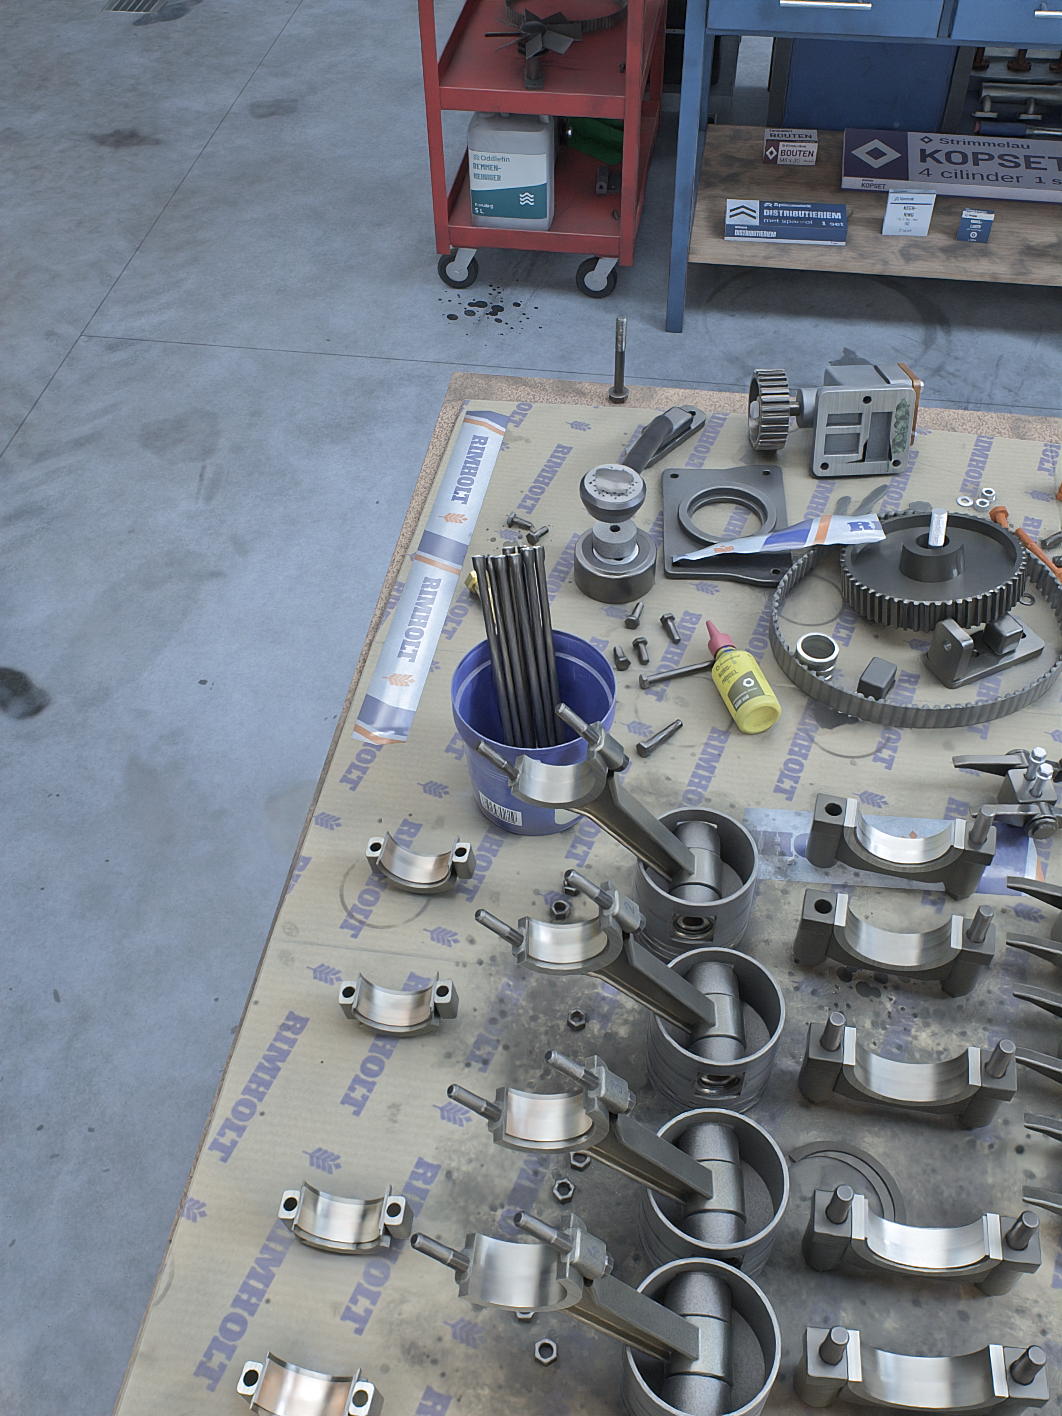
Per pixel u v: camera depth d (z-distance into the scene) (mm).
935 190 3163
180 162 3775
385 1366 852
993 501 1396
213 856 2197
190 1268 894
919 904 1072
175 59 4228
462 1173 934
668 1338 763
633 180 2972
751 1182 896
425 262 3400
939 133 3448
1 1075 1947
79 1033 1990
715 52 3631
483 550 1360
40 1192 1832
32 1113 1908
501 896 1084
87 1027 1996
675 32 3587
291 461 2877
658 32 3407
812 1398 811
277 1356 857
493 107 2902
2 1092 1930
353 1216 901
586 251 3121
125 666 2485
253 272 3384
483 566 1076
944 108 3406
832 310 3223
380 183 3675
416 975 1038
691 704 1217
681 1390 773
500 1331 864
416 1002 1004
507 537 1372
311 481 2831
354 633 2531
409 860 1091
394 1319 870
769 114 3453
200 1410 837
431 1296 879
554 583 1326
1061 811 1091
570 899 1081
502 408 1517
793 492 1411
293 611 2573
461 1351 857
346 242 3472
